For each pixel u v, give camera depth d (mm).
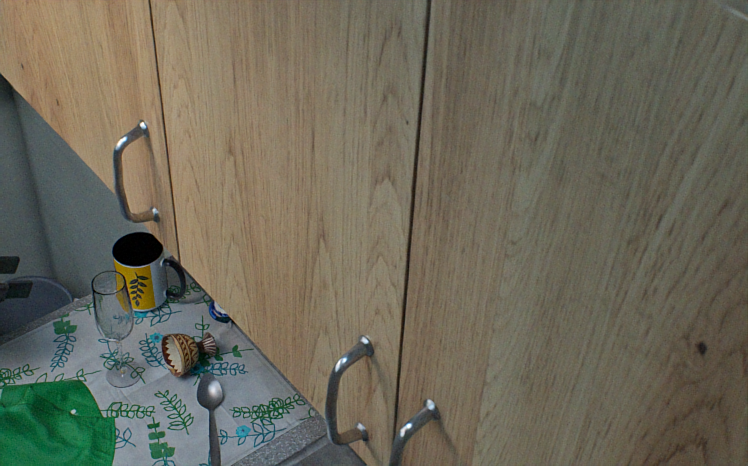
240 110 1041
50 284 2991
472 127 764
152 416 1813
